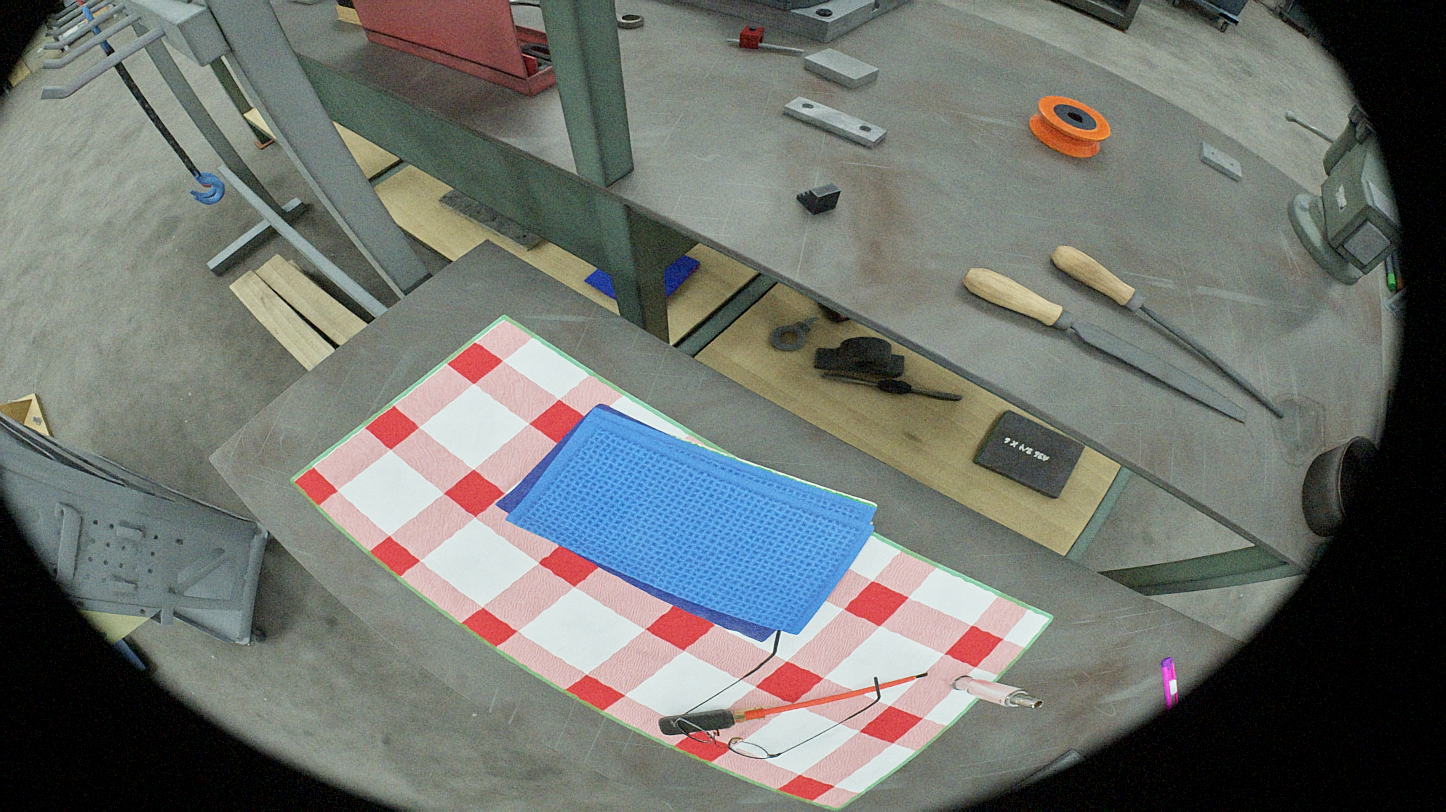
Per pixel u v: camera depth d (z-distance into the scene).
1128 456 0.429
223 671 0.904
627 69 0.747
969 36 0.826
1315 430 0.412
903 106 0.699
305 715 0.865
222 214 1.826
